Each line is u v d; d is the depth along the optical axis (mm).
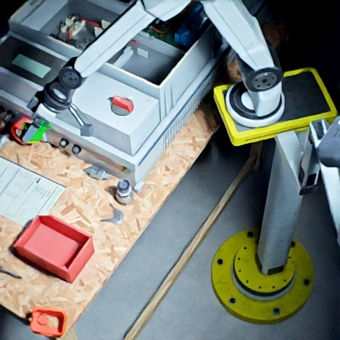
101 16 2022
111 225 1809
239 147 2907
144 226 1810
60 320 1671
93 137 1785
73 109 1565
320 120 1468
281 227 2197
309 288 2514
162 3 1353
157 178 1882
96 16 2022
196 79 1880
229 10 1393
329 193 1377
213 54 1906
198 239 2547
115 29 1408
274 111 1686
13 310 1687
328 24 3277
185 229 2708
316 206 2750
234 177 2830
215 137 2937
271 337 2467
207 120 1982
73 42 1969
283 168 1940
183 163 1906
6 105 1925
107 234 1795
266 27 2171
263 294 2456
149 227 2716
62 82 1506
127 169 1812
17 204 1846
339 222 1341
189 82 1864
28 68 1800
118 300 2556
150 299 2556
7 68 1802
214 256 2644
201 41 1808
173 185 1870
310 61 3153
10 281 1728
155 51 1944
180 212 2749
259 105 1648
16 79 1785
